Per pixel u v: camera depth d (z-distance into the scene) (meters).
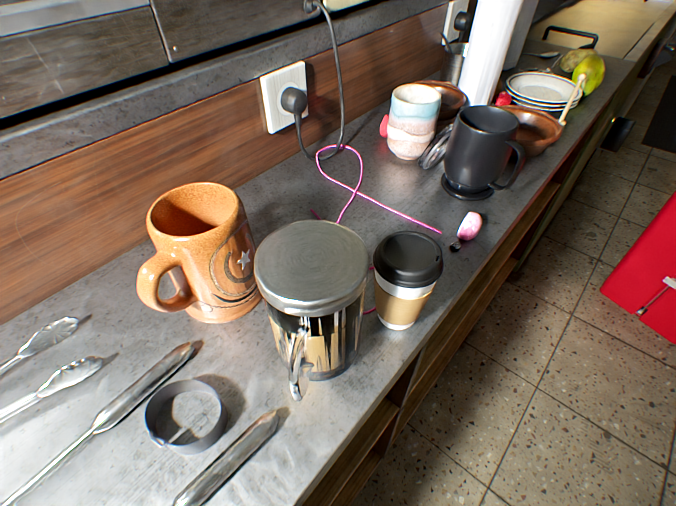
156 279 0.312
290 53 0.524
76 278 0.440
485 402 1.233
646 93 2.918
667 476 1.084
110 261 0.464
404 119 0.560
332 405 0.341
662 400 1.238
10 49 0.305
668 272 1.298
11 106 0.323
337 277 0.263
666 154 2.299
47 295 0.423
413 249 0.333
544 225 1.523
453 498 1.046
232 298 0.380
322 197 0.555
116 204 0.434
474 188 0.529
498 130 0.530
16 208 0.358
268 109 0.531
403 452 1.128
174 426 0.328
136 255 0.472
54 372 0.362
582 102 0.779
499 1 0.564
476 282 0.936
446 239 0.492
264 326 0.399
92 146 0.384
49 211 0.382
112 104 0.379
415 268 0.317
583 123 0.716
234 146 0.527
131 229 0.465
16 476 0.301
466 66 0.655
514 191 0.565
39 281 0.408
